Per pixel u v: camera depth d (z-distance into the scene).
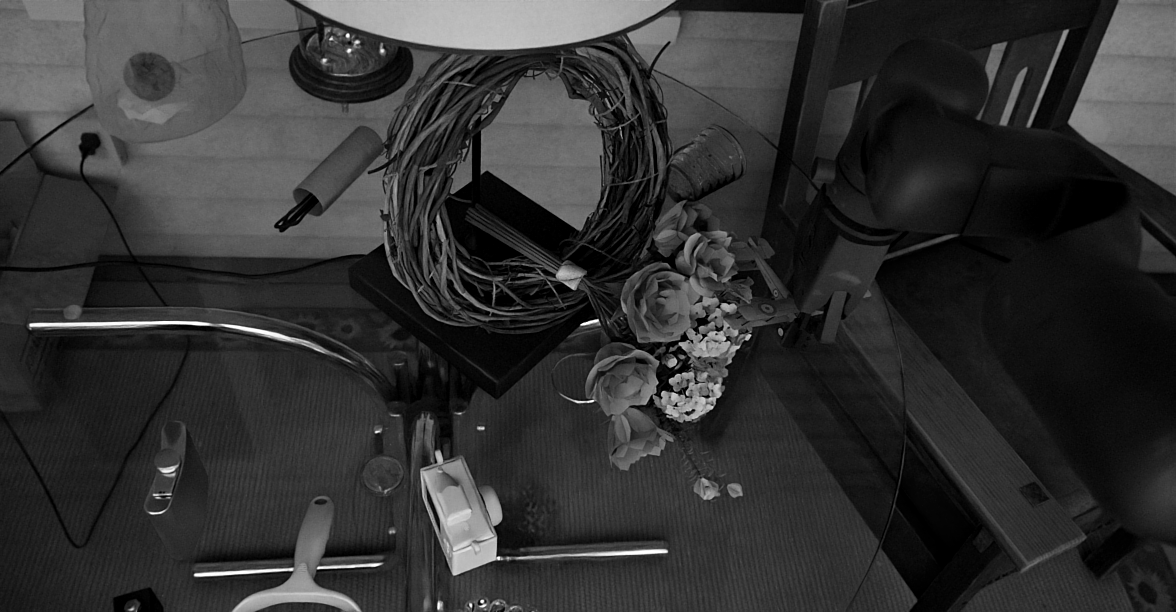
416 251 0.901
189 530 0.870
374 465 0.959
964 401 1.202
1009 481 1.132
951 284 1.550
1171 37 1.772
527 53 0.640
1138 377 0.415
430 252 0.912
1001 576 1.412
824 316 0.797
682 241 0.899
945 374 1.227
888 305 1.295
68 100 1.732
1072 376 0.441
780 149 1.359
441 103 0.837
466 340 1.029
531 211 1.164
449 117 0.836
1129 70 1.832
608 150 1.043
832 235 0.753
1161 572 1.788
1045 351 0.461
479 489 0.905
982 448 1.158
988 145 0.602
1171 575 1.787
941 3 1.304
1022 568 1.072
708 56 1.747
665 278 0.854
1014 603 1.722
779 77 1.787
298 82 1.318
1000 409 1.400
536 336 1.041
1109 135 1.952
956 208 0.604
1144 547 1.820
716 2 1.588
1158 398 0.404
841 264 0.756
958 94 0.635
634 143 1.035
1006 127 0.620
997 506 1.108
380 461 0.962
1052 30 1.441
